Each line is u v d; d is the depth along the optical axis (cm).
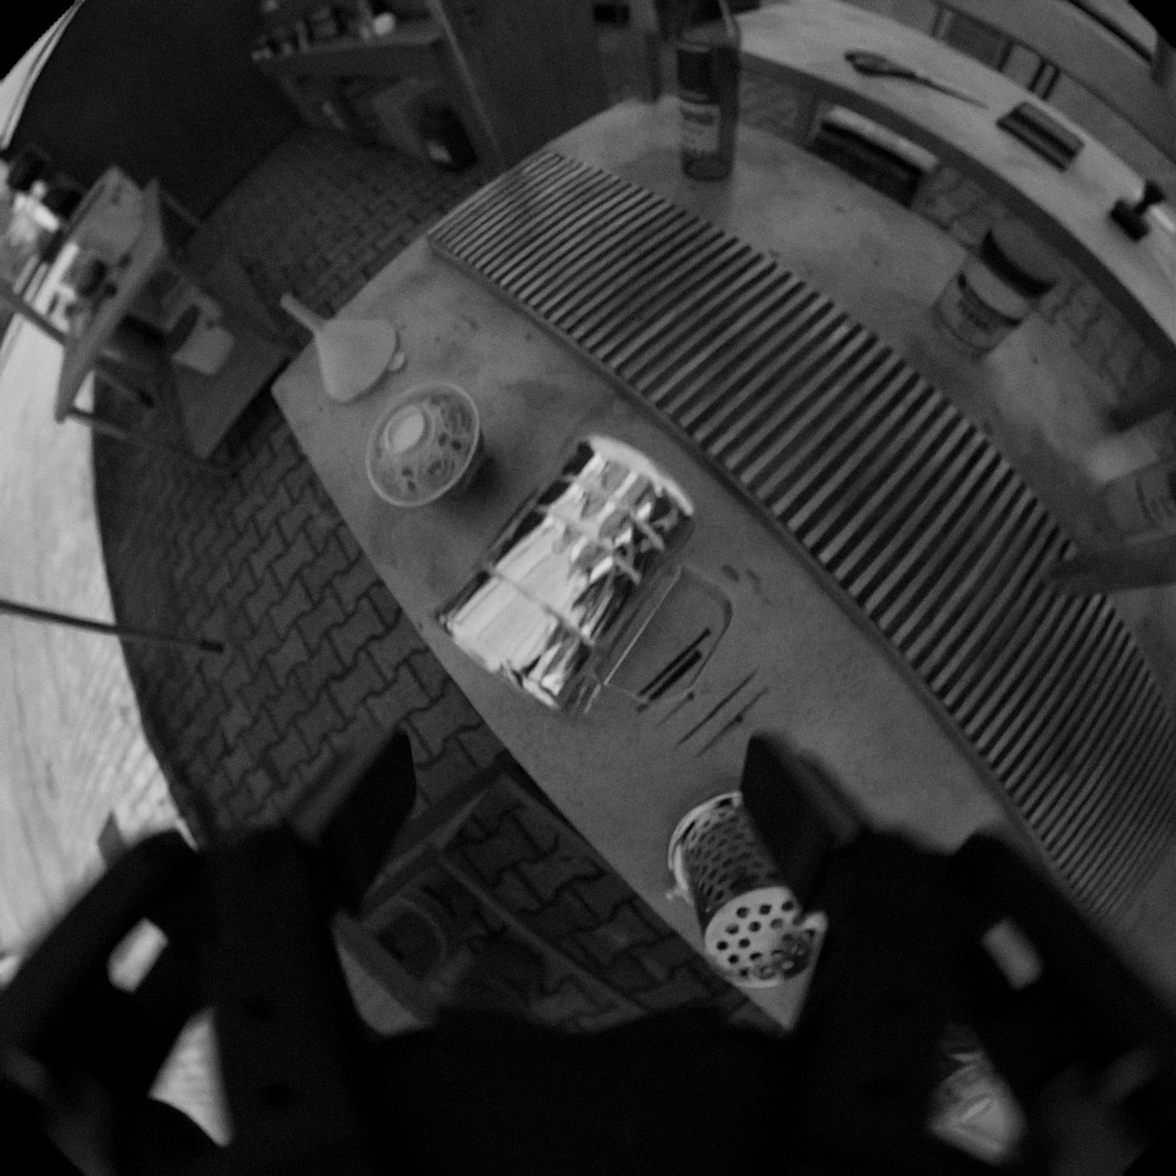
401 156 163.5
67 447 217.4
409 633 122.5
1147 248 19.5
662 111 41.2
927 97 26.6
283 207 181.3
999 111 24.6
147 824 141.3
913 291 32.5
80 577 179.0
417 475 30.2
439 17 20.6
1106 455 26.8
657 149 40.0
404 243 148.6
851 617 30.6
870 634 29.3
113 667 158.0
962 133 25.3
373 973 34.9
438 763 116.0
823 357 33.1
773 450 30.5
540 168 39.1
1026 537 25.9
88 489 190.2
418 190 154.1
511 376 38.4
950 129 25.6
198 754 136.3
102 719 157.6
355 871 6.0
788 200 36.0
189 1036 125.4
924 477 28.1
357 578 128.4
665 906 30.2
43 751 181.5
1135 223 18.4
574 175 38.0
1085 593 21.3
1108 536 26.1
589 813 32.3
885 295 32.9
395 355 41.3
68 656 175.3
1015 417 29.3
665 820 31.2
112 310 68.4
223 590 142.0
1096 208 21.3
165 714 143.7
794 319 31.5
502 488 37.0
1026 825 23.2
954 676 28.1
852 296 33.5
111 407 197.6
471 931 107.9
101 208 59.3
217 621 140.6
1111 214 20.6
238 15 95.3
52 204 94.6
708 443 34.0
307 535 135.3
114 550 169.3
